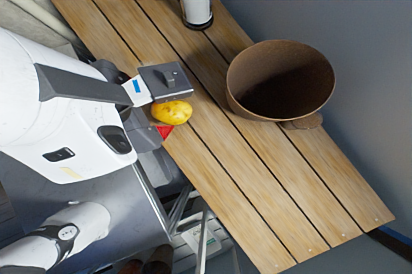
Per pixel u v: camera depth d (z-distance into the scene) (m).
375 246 0.410
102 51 0.336
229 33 0.338
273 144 0.329
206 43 0.337
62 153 0.092
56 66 0.076
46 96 0.067
